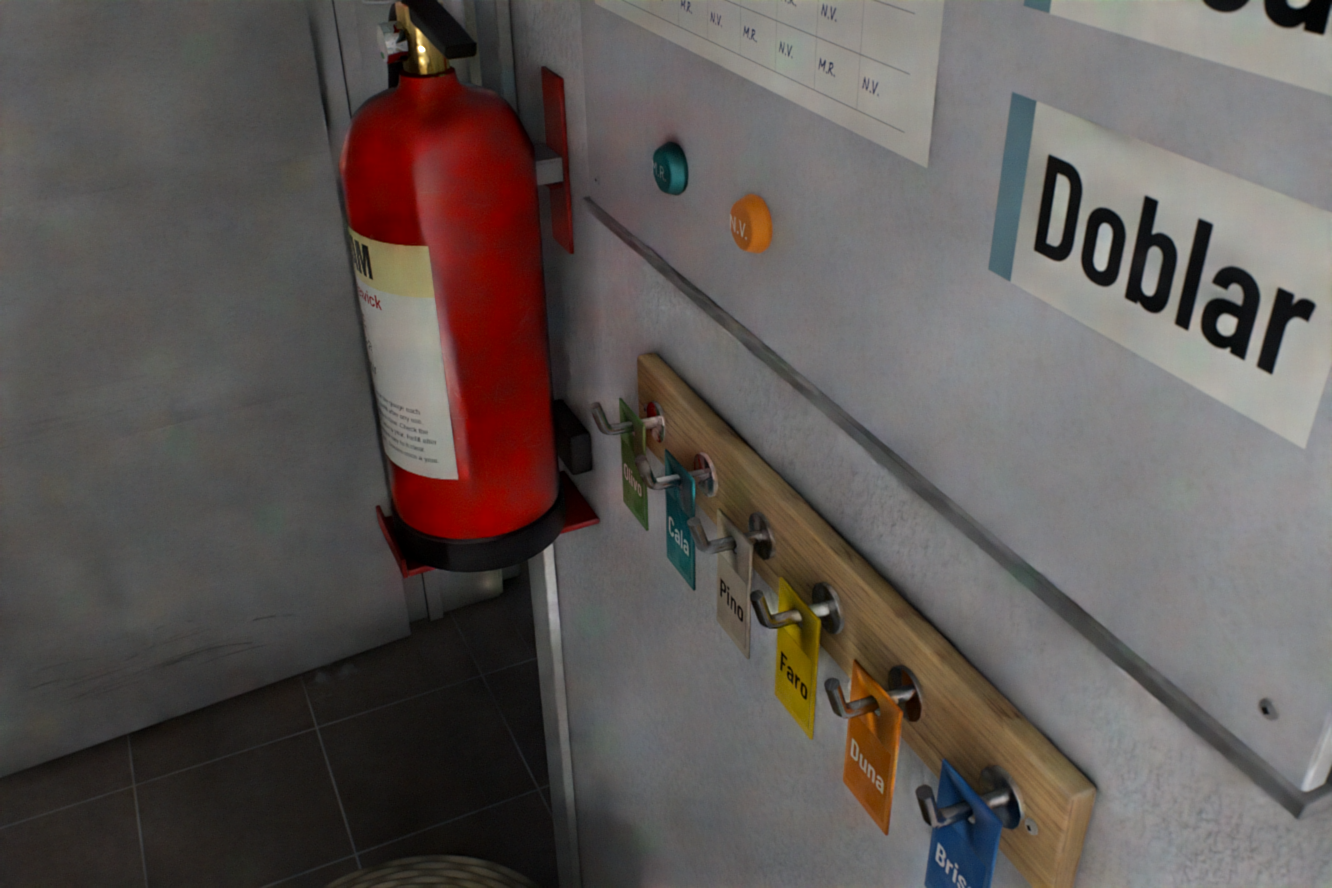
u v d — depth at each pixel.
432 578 2.469
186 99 1.797
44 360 1.870
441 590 2.513
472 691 2.340
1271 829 0.428
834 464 0.659
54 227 1.790
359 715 2.291
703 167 0.691
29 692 2.117
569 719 1.380
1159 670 0.444
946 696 0.579
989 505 0.516
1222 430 0.390
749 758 0.885
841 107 0.546
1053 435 0.467
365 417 2.189
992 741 0.551
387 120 0.847
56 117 1.724
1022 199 0.450
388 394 0.954
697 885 1.080
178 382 1.990
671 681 1.008
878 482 0.620
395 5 0.842
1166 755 0.470
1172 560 0.424
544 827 2.055
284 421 2.115
